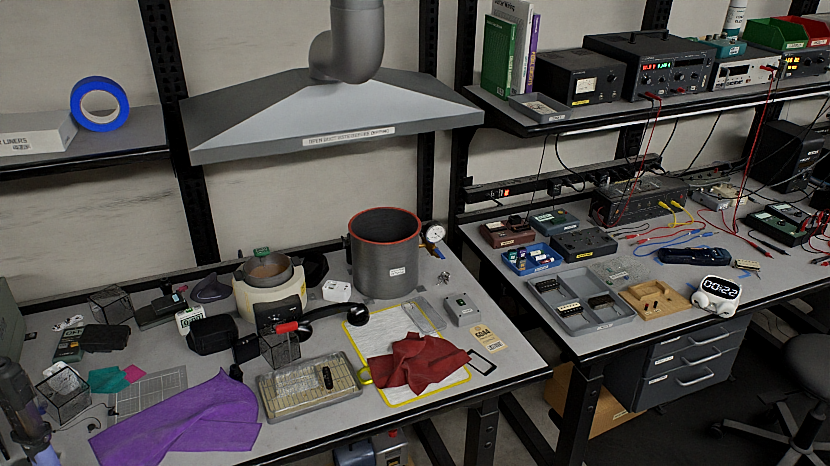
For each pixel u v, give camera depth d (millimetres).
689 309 1694
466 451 1716
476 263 2437
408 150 2043
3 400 1012
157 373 1442
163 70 1529
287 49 1715
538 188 2119
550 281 1755
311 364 1471
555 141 2283
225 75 1682
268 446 1266
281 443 1273
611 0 2068
